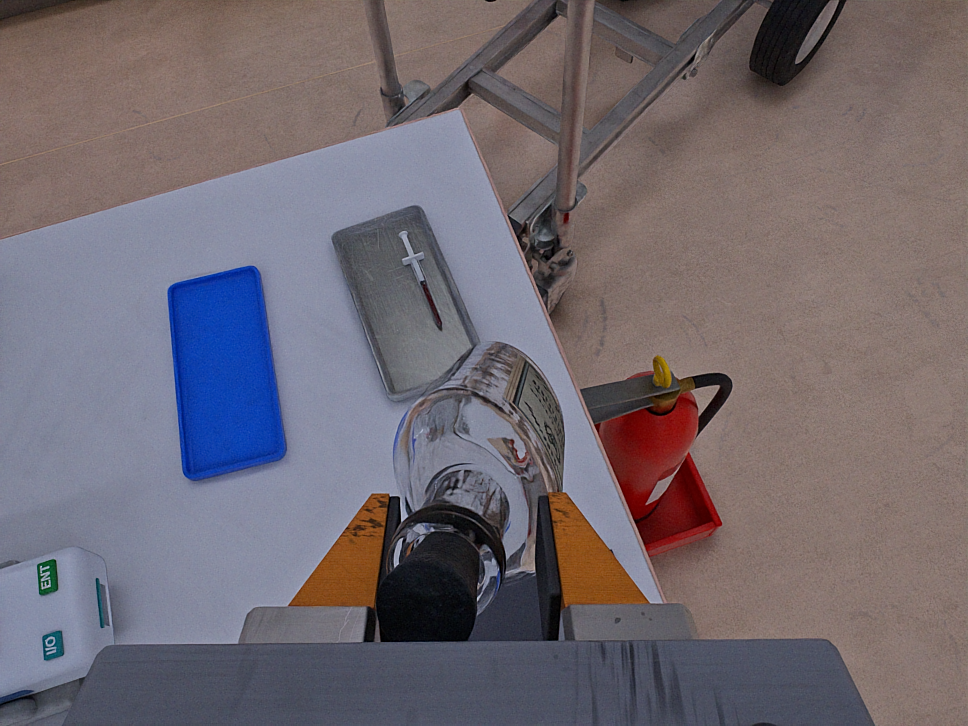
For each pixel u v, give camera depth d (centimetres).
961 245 152.2
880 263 151.4
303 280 64.3
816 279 150.6
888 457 135.2
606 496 55.4
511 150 167.5
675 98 171.3
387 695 9.6
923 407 138.7
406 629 11.6
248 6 190.1
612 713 9.4
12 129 177.0
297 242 65.9
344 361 61.0
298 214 67.1
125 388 60.9
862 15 179.0
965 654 121.5
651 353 145.7
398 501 15.2
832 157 162.6
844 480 133.9
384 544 14.2
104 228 67.5
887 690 119.9
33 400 60.9
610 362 145.4
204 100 177.9
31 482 58.0
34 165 172.2
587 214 159.6
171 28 188.2
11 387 61.4
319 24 186.3
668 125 168.3
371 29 122.8
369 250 64.9
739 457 136.5
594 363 145.4
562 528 14.4
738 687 9.7
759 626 124.6
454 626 11.5
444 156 69.0
